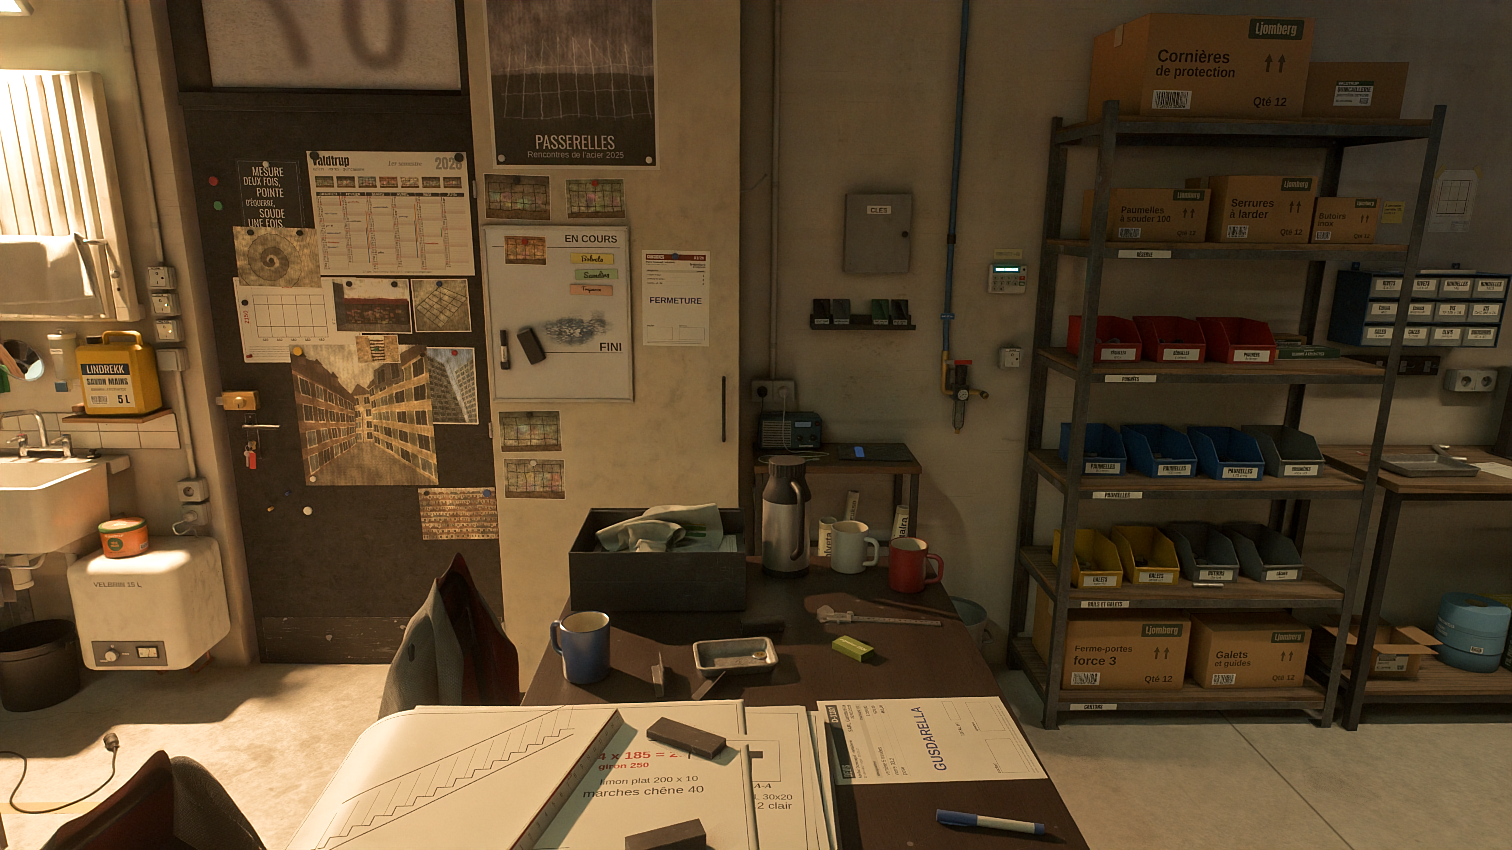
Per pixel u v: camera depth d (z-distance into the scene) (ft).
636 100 8.403
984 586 10.902
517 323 8.857
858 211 9.570
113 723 9.665
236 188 9.566
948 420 10.375
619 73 8.341
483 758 3.913
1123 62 8.570
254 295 9.845
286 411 10.173
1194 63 8.197
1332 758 9.268
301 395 10.130
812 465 9.431
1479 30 9.491
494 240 8.655
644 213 8.659
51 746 9.240
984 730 4.295
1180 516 10.751
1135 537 10.311
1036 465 10.080
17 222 9.304
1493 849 7.945
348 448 10.296
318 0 9.174
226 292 9.830
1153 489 9.098
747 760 3.918
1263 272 10.057
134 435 10.121
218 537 10.469
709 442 9.240
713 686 4.567
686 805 3.615
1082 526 10.746
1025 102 9.538
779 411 10.291
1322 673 10.181
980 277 9.980
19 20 9.066
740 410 10.275
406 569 10.682
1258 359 9.052
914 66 9.417
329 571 10.661
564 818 3.530
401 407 10.197
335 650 10.910
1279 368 8.833
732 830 3.472
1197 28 8.125
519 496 9.322
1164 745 9.466
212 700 10.139
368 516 10.507
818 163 9.630
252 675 10.694
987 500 10.630
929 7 9.280
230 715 9.842
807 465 9.429
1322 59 9.517
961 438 10.433
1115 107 8.161
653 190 8.608
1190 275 10.042
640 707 4.331
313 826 3.509
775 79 9.344
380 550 10.614
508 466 9.239
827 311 9.965
